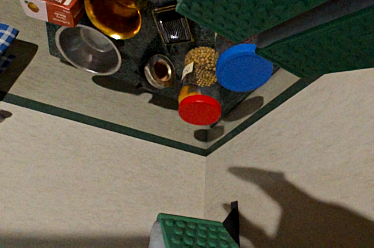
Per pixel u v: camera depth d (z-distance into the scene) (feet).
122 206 1.834
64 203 1.661
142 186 1.992
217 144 2.313
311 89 1.362
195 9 0.212
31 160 1.701
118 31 1.429
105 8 1.422
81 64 1.896
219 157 2.184
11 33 1.868
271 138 1.562
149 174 2.078
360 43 0.181
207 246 0.207
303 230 1.123
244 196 1.640
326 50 0.207
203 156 2.469
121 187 1.905
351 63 0.218
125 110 2.304
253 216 1.487
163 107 2.556
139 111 2.378
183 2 0.207
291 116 1.448
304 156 1.256
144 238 1.791
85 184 1.789
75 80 2.212
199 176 2.317
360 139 1.003
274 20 0.185
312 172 1.177
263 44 0.249
